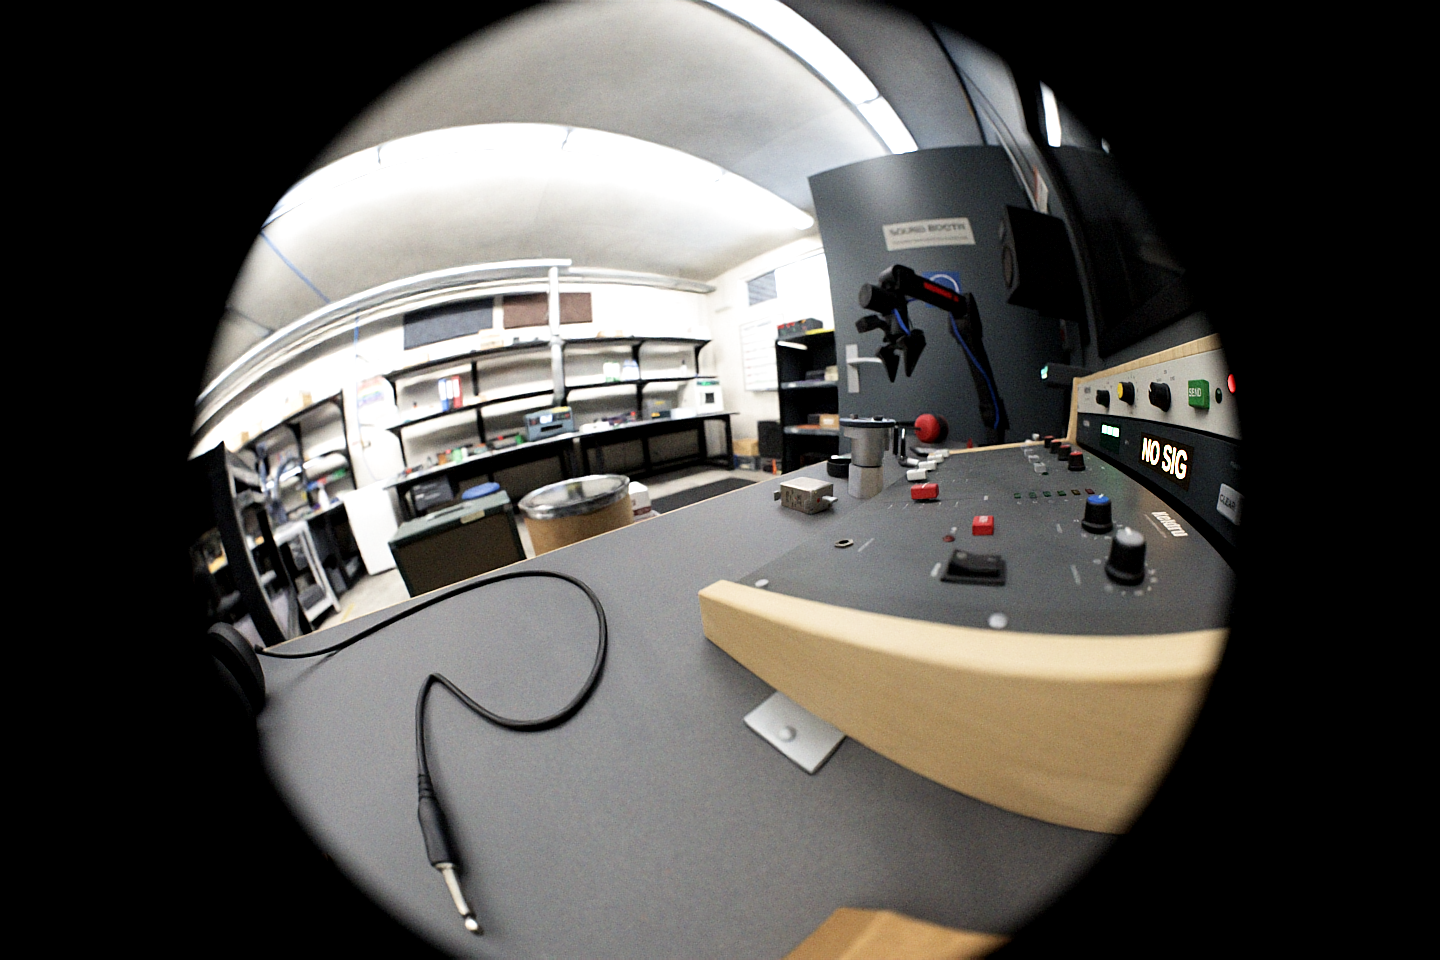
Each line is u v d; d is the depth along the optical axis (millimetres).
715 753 97
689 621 184
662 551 283
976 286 611
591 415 3366
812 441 3328
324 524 1025
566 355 2988
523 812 59
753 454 3850
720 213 2045
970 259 577
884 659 76
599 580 238
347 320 1066
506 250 1829
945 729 59
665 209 1894
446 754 71
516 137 549
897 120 534
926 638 72
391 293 1125
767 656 125
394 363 1689
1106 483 94
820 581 142
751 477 3593
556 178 1123
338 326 997
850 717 92
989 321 633
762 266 3079
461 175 642
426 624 163
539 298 2536
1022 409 650
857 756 85
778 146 1078
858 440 357
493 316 2271
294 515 965
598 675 138
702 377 3645
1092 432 167
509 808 58
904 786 65
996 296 573
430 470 1835
